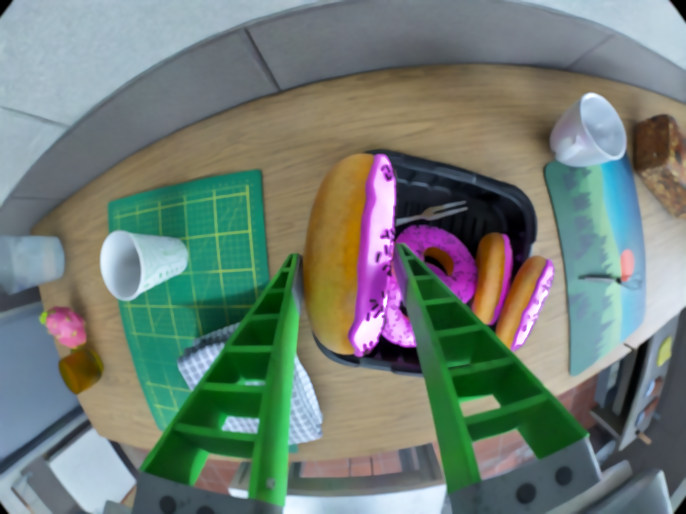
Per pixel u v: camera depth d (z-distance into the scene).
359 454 0.376
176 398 0.376
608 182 0.301
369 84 0.311
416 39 0.245
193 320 0.355
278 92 0.319
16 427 0.656
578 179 0.305
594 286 0.323
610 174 0.298
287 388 0.074
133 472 1.466
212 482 1.447
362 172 0.102
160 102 0.247
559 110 0.296
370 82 0.310
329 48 0.247
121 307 0.361
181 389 0.373
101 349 0.381
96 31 0.101
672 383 0.679
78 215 0.351
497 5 0.169
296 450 0.375
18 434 0.645
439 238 0.292
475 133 0.312
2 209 0.223
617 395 1.081
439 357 0.064
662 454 0.565
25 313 1.007
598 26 0.149
